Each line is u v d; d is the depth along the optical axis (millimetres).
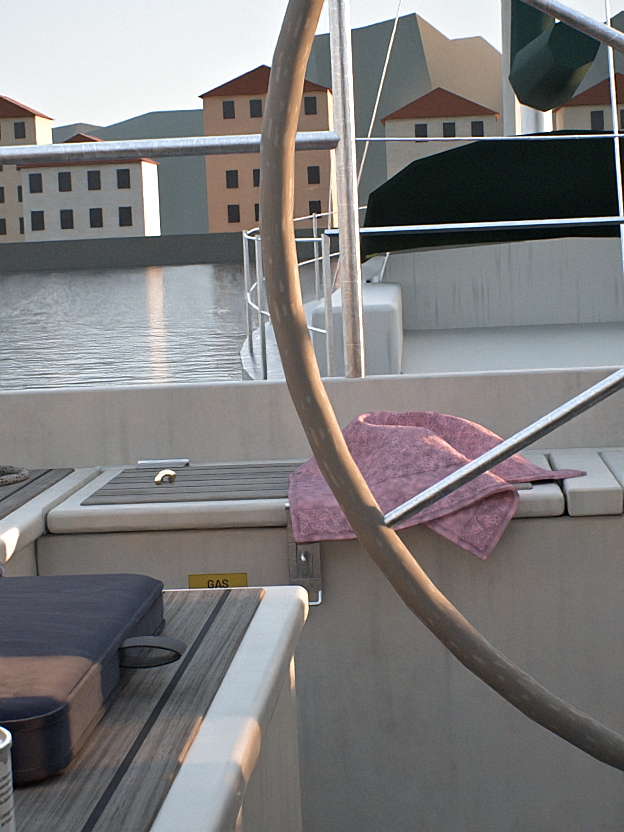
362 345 2321
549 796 1982
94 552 1990
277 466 2239
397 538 1550
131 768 979
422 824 1994
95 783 954
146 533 1986
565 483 1990
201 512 1967
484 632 1970
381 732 1988
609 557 1955
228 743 1033
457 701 1979
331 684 1986
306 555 1961
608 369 2295
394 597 1973
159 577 1988
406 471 1972
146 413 2337
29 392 2346
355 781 1994
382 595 1974
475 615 1969
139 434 2340
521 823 1987
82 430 2345
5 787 755
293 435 2328
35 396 2345
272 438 2330
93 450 2346
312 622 1982
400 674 1981
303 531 1933
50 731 953
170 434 2338
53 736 955
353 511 1541
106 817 897
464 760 1985
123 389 2337
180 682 1166
